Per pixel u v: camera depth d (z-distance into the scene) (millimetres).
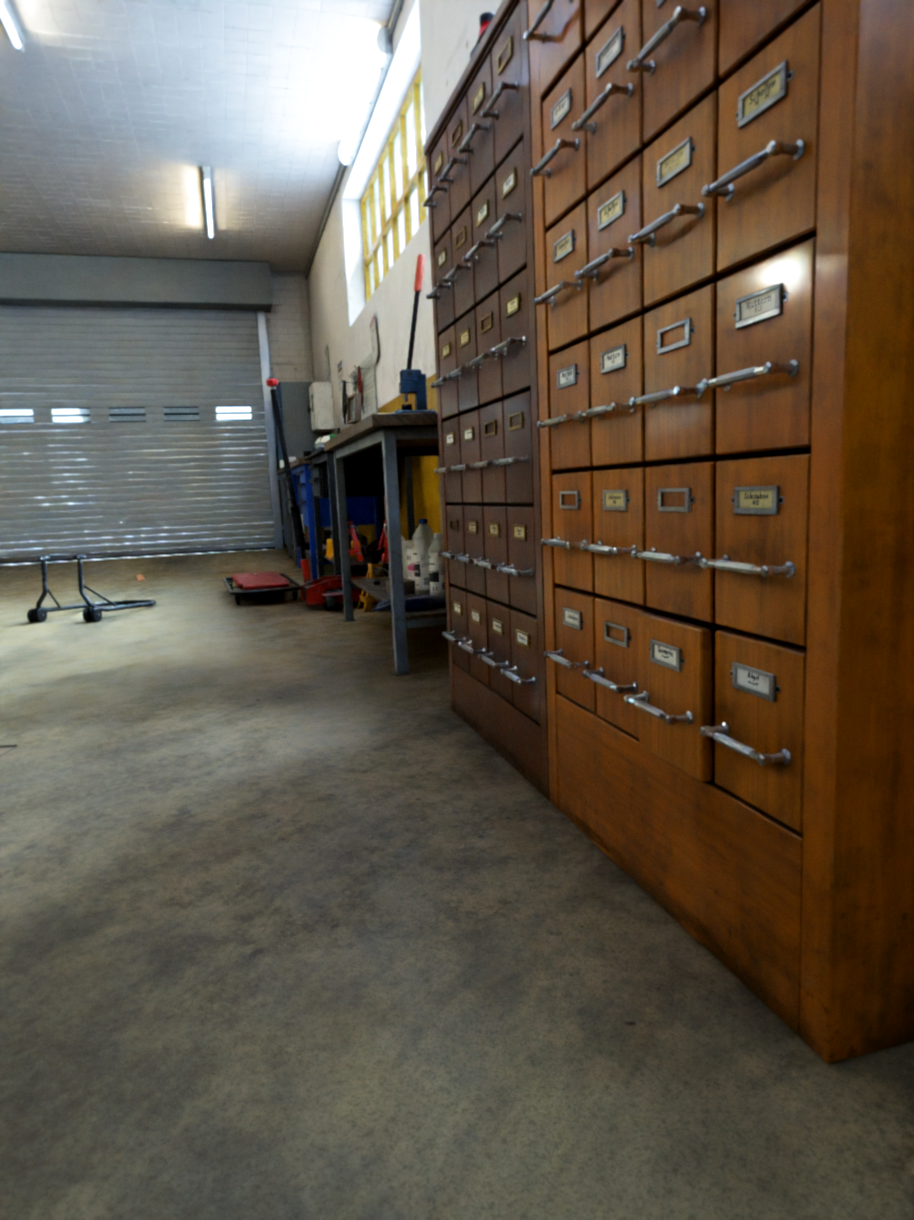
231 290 8876
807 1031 870
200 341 9188
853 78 704
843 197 725
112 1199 720
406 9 4193
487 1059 872
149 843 1462
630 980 998
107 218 7417
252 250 8536
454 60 3500
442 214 1954
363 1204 703
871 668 791
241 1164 750
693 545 1007
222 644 3442
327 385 8131
